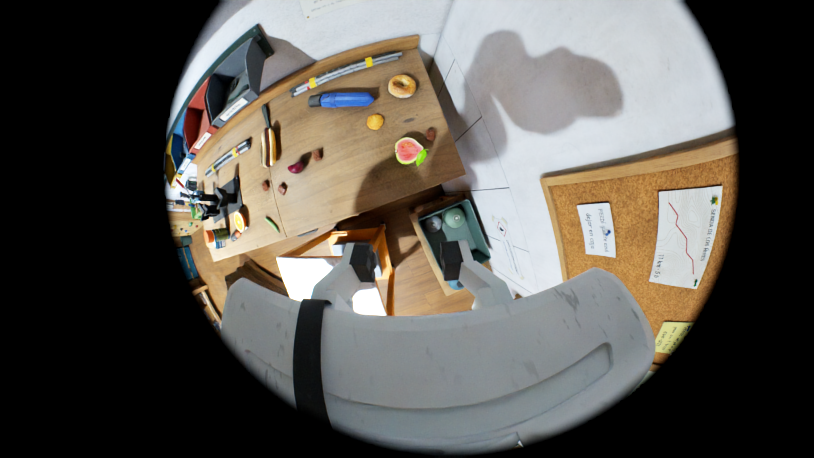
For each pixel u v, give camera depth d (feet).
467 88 2.052
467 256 0.291
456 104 2.474
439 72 2.593
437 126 2.058
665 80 0.326
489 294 0.220
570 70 0.847
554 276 1.566
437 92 2.959
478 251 3.263
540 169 1.432
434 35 2.051
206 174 0.886
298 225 1.498
